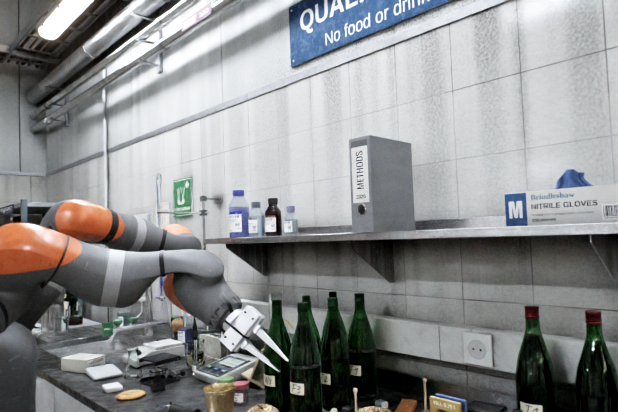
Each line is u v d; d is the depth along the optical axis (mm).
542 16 1256
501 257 1332
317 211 1852
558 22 1228
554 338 1188
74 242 1111
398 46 1583
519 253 1296
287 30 1982
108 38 3008
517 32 1303
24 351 1329
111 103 3295
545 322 1247
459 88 1425
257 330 1179
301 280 1915
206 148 2424
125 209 3124
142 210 2944
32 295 1099
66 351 2587
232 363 1784
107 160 3342
